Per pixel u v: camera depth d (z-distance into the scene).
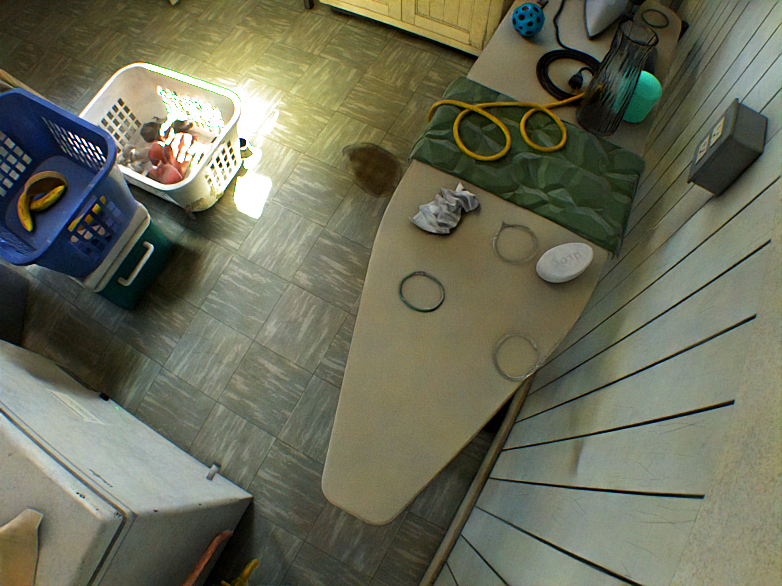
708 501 0.340
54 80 2.053
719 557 0.291
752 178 0.525
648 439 0.511
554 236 0.802
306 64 2.031
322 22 2.122
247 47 2.075
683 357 0.523
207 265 1.716
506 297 0.766
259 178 1.835
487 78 0.916
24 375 1.078
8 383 0.933
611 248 0.791
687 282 0.611
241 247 1.739
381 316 0.757
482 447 1.506
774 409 0.315
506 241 0.799
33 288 1.689
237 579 0.999
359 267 1.711
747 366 0.379
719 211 0.595
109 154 1.174
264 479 1.473
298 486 1.466
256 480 1.471
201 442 1.509
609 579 0.422
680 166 0.884
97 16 2.200
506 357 0.734
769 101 0.554
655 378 0.576
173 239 1.752
